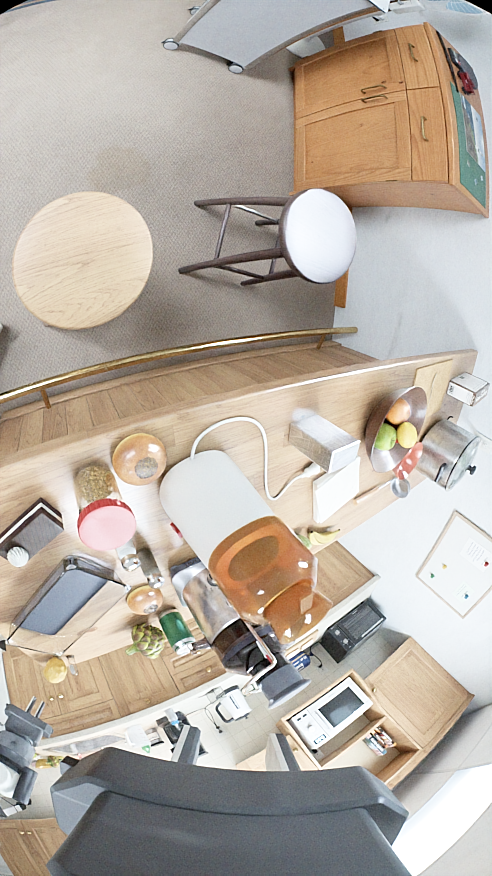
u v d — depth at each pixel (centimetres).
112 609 63.6
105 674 148.3
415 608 182.4
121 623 68.0
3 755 26.3
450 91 31.5
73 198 39.9
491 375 105.8
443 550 152.8
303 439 61.4
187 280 121.8
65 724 114.6
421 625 179.5
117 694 138.5
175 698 138.4
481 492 125.4
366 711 162.4
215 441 55.7
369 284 145.5
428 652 176.1
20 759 28.3
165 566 65.7
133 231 50.7
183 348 116.8
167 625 70.2
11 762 26.2
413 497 166.5
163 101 64.6
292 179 114.2
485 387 96.3
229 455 59.3
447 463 98.3
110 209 45.4
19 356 98.8
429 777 94.1
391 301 138.4
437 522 154.4
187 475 49.9
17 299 87.1
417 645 182.8
